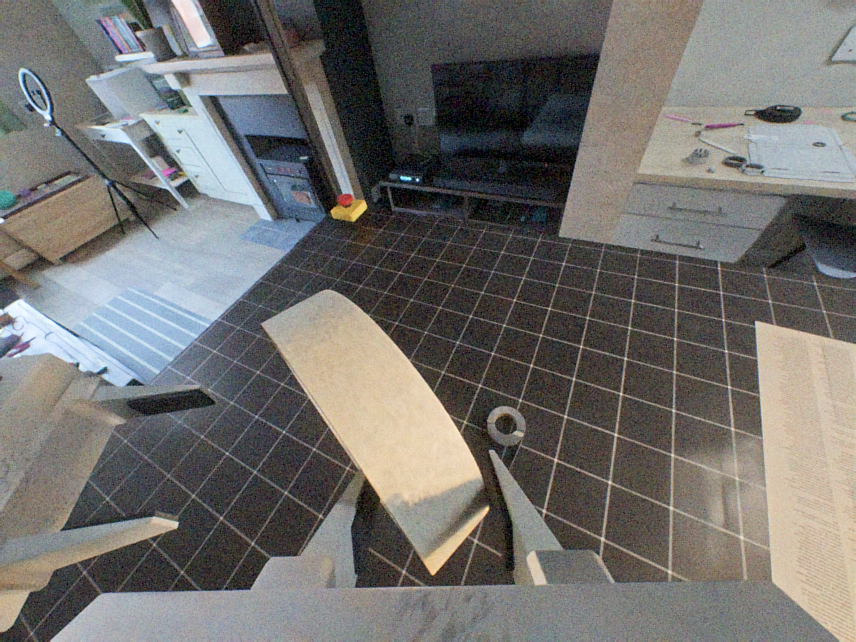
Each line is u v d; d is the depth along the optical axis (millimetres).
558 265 645
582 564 55
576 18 1262
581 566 55
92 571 417
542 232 1618
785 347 468
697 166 1017
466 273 671
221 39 1548
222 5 1550
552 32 1325
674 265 600
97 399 136
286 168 2135
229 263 2380
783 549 332
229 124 2138
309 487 443
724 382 449
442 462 81
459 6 1402
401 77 1743
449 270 685
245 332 658
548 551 58
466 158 1685
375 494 96
